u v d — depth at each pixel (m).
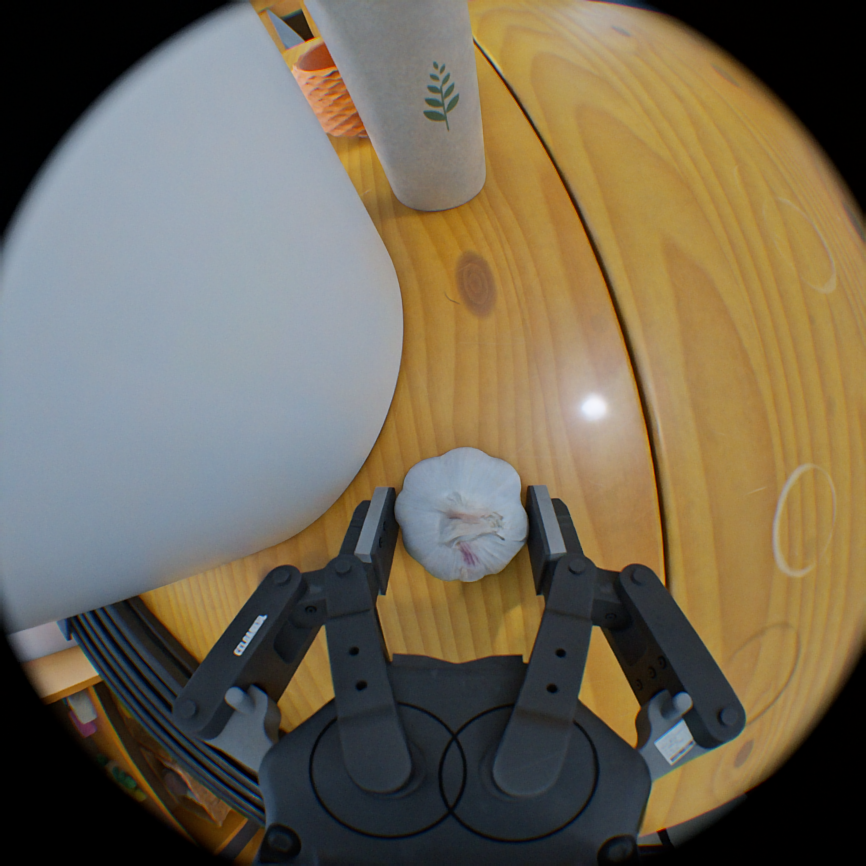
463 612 0.145
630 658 0.078
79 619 0.168
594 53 0.158
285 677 0.080
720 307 0.135
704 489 0.131
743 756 0.101
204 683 0.058
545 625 0.070
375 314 0.112
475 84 0.094
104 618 0.152
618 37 0.156
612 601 0.083
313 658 0.155
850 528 0.106
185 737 0.137
